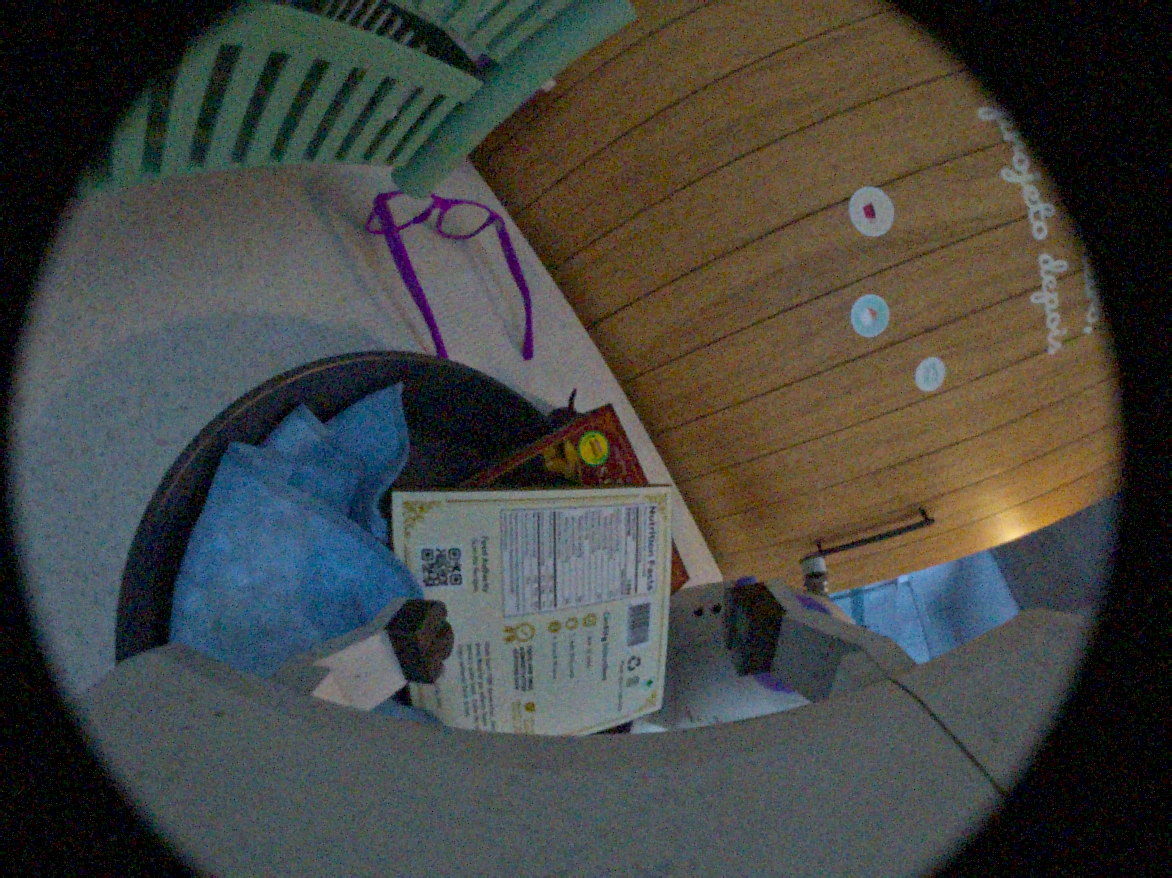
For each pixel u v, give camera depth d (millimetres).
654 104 289
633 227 388
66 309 56
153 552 61
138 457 86
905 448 388
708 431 507
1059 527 822
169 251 101
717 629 235
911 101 164
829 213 289
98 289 70
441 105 110
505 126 354
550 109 326
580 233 415
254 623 87
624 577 159
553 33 89
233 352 130
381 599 119
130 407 85
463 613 130
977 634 1901
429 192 163
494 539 137
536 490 145
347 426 145
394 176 149
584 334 452
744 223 338
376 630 72
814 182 277
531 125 345
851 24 140
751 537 580
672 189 345
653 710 163
